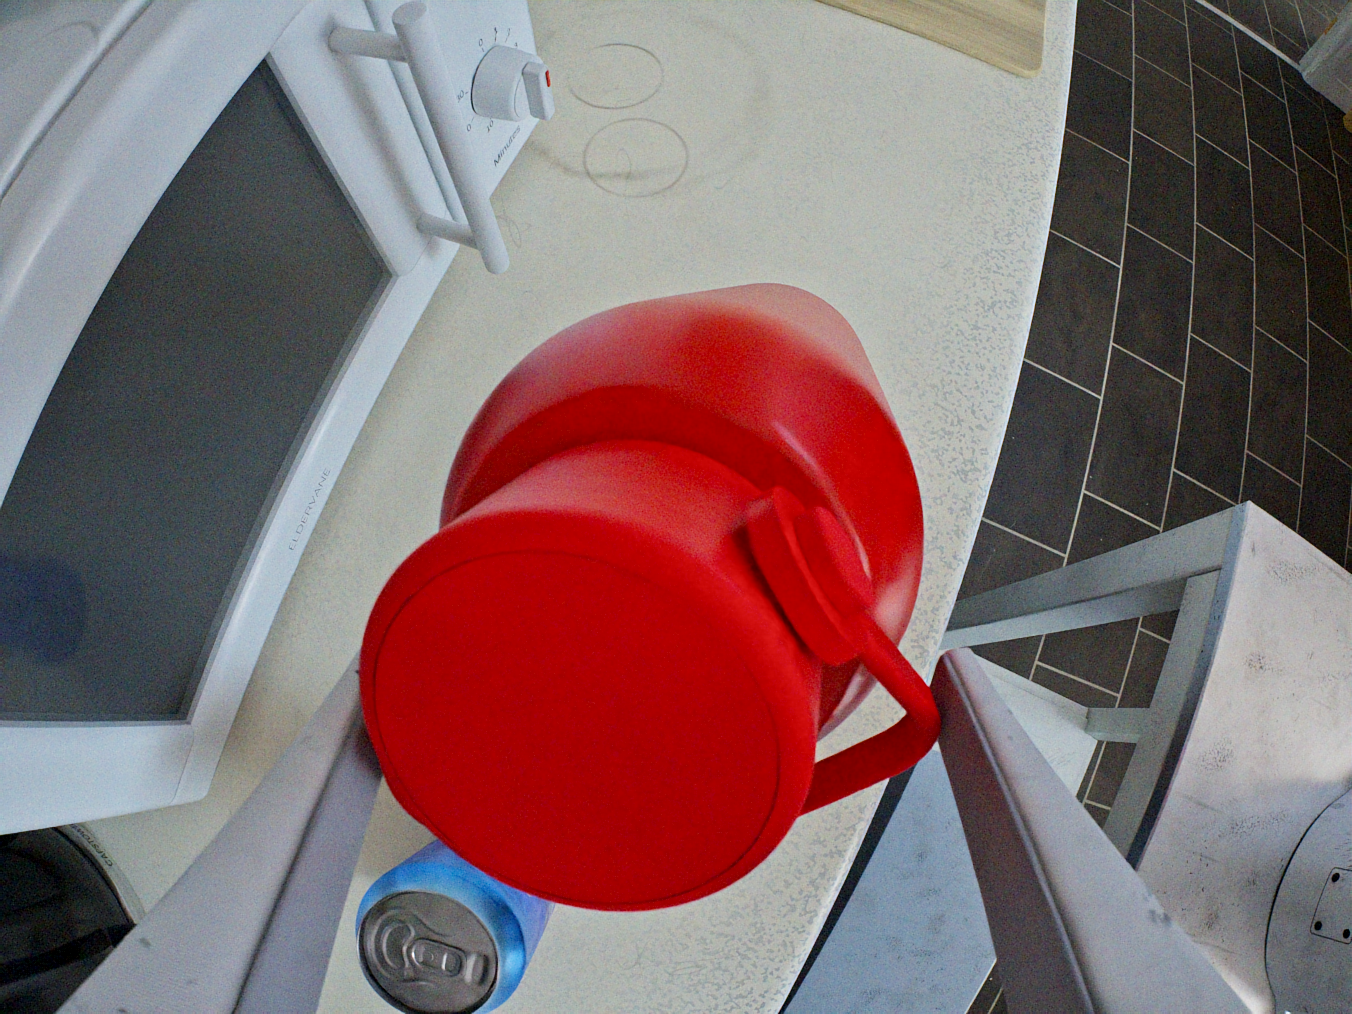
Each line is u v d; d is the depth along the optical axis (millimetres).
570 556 62
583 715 66
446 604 66
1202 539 394
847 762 96
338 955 342
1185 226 1457
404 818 360
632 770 66
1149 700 1227
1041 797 68
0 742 186
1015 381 410
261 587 340
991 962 849
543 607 63
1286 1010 272
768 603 64
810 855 353
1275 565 346
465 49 311
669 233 428
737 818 65
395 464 401
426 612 66
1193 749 325
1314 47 1532
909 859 889
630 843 69
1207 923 301
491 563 63
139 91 161
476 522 64
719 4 473
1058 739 1012
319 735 76
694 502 71
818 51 462
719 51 462
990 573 1289
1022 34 462
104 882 324
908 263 423
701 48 463
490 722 68
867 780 93
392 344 379
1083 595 536
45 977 203
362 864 354
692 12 471
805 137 444
